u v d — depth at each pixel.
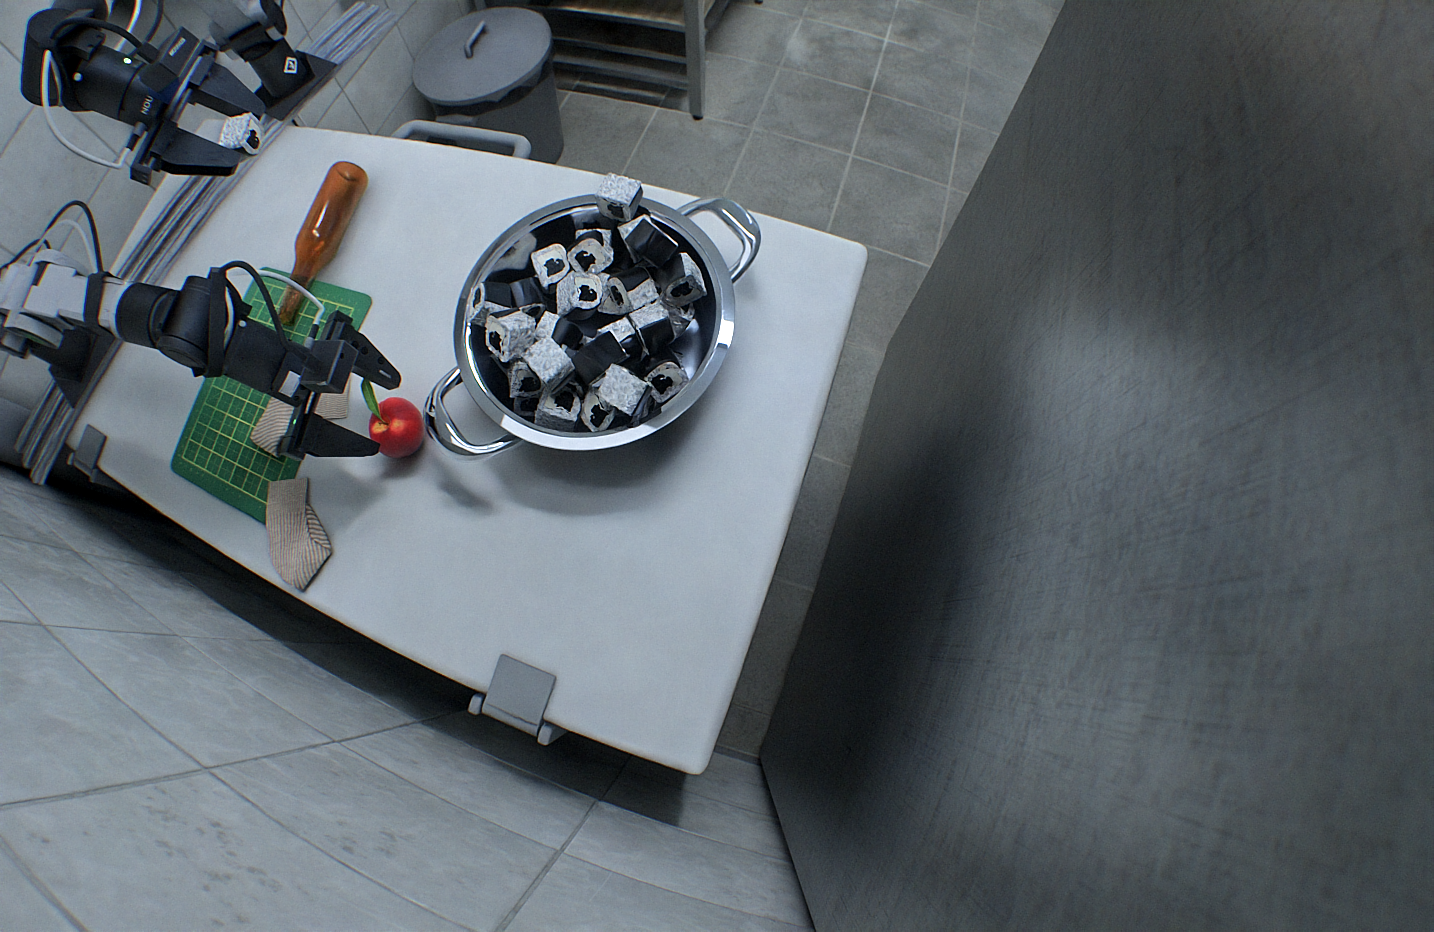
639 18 1.545
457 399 0.684
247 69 0.991
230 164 0.450
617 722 0.594
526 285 0.622
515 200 0.754
